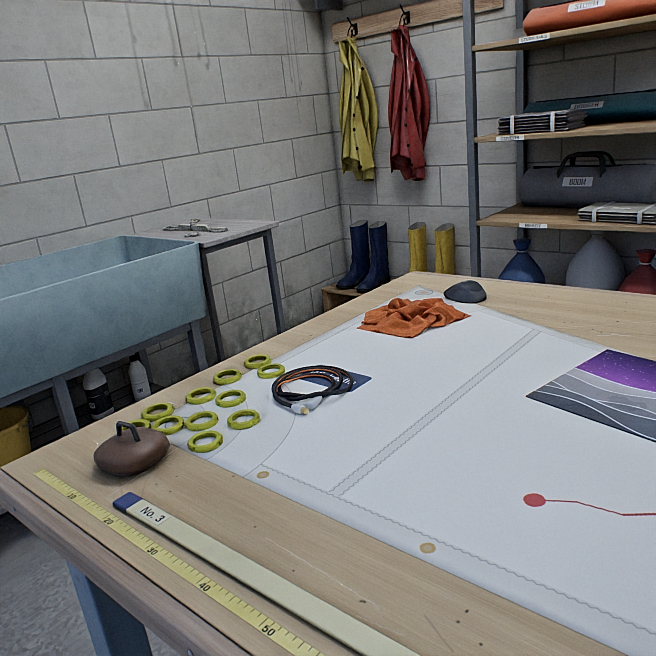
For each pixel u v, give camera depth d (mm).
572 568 612
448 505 727
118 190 2727
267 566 664
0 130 2324
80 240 2627
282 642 566
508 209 2865
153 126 2812
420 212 3518
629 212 2307
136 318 2168
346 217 3899
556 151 2900
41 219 2489
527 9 2777
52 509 815
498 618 565
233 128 3162
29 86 2380
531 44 2447
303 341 1302
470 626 560
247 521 743
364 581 627
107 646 1002
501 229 3220
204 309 2400
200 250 2360
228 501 786
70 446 975
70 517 792
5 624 1704
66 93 2492
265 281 3494
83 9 2494
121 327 2128
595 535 652
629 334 1143
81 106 2546
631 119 2450
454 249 3347
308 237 3714
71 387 2694
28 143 2408
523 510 704
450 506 725
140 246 2604
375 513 729
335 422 950
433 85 3204
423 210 3500
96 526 767
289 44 3370
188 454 910
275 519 740
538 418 893
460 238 3401
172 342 3067
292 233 3604
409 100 3179
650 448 791
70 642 1616
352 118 3426
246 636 578
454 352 1155
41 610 1739
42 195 2478
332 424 946
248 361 1213
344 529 708
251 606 613
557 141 2882
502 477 768
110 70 2618
